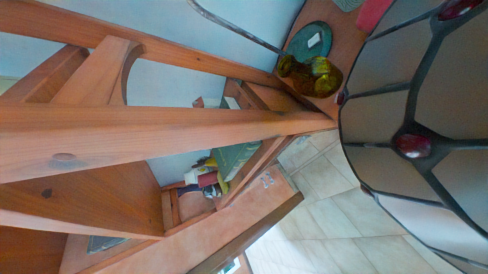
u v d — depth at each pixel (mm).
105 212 182
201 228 716
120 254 479
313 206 1116
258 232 807
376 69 53
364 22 184
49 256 373
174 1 216
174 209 670
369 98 55
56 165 68
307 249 1236
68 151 65
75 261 467
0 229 273
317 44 273
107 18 194
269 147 243
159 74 293
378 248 754
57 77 133
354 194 833
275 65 414
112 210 201
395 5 52
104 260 452
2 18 129
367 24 182
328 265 1061
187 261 598
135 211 295
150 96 321
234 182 426
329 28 258
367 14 174
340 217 929
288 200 1081
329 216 1001
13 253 288
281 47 395
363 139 61
